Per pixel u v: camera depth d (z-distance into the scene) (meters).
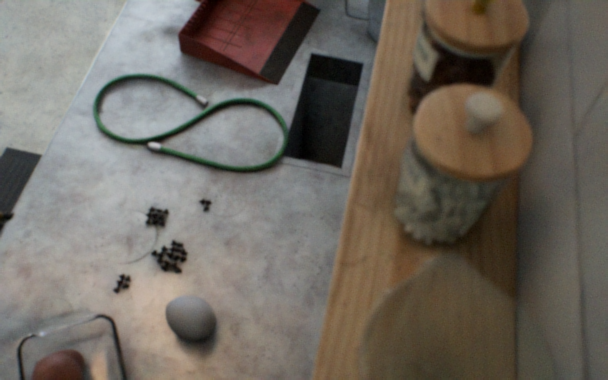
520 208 0.583
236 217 1.028
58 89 2.314
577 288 0.419
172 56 1.217
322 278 0.978
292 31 1.268
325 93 1.318
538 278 0.496
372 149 0.608
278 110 1.159
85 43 2.450
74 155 1.076
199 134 1.117
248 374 0.889
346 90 1.306
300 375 0.892
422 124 0.458
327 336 0.502
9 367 0.873
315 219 1.035
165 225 1.012
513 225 0.570
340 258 0.541
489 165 0.441
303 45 1.255
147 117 1.131
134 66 1.196
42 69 2.363
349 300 0.520
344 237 0.553
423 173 0.469
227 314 0.936
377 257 0.544
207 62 1.214
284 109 1.161
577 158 0.469
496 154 0.446
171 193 1.046
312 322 0.937
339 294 0.522
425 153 0.451
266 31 1.265
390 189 0.584
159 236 1.000
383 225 0.562
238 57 1.221
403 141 0.616
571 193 0.466
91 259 0.971
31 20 2.501
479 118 0.433
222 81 1.189
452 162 0.440
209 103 1.158
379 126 0.624
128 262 0.972
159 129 1.118
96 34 2.481
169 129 1.119
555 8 0.608
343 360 0.492
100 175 1.057
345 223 0.561
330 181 1.079
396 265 0.541
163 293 0.948
